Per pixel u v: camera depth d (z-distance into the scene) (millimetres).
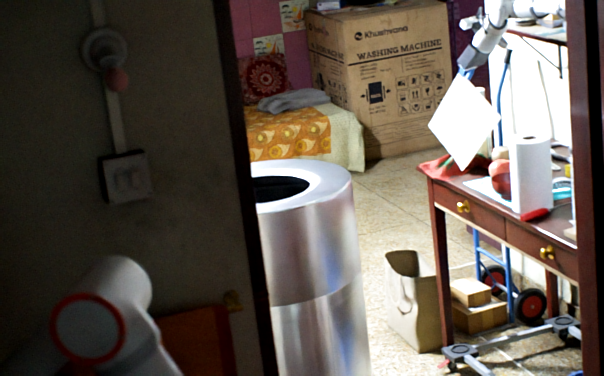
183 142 2513
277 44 7529
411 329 4584
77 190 2459
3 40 2334
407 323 4613
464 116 4045
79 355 1768
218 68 2500
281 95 7209
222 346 2576
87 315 1746
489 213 3877
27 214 2435
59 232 2468
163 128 2491
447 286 4393
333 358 3721
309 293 3624
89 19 2382
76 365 2462
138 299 1821
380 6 7287
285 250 3562
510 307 4706
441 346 4593
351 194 3741
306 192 3686
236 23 7402
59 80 2391
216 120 2527
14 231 2435
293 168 3950
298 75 7629
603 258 3042
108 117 2442
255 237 2691
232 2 7360
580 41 2888
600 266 3045
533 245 3637
